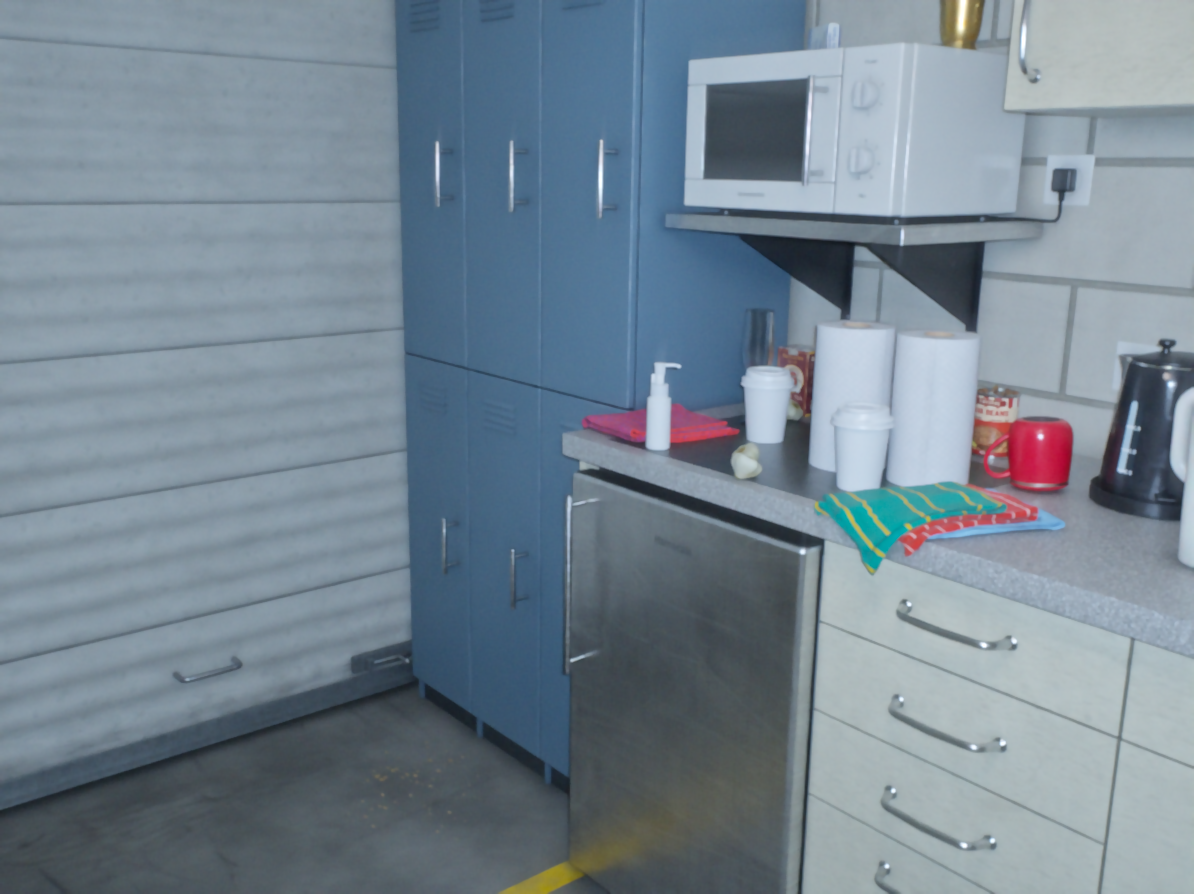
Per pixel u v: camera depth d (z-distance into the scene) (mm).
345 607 2958
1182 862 1342
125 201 2465
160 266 2526
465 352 2608
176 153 2512
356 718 2933
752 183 1975
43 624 2501
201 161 2549
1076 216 1941
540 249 2339
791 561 1694
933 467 1735
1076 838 1443
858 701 1685
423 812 2514
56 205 2376
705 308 2276
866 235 1791
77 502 2502
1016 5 1656
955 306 2072
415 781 2639
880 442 1707
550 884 2270
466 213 2525
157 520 2610
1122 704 1372
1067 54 1609
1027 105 1664
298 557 2856
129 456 2552
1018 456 1738
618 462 1972
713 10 2139
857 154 1770
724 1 2152
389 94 2807
